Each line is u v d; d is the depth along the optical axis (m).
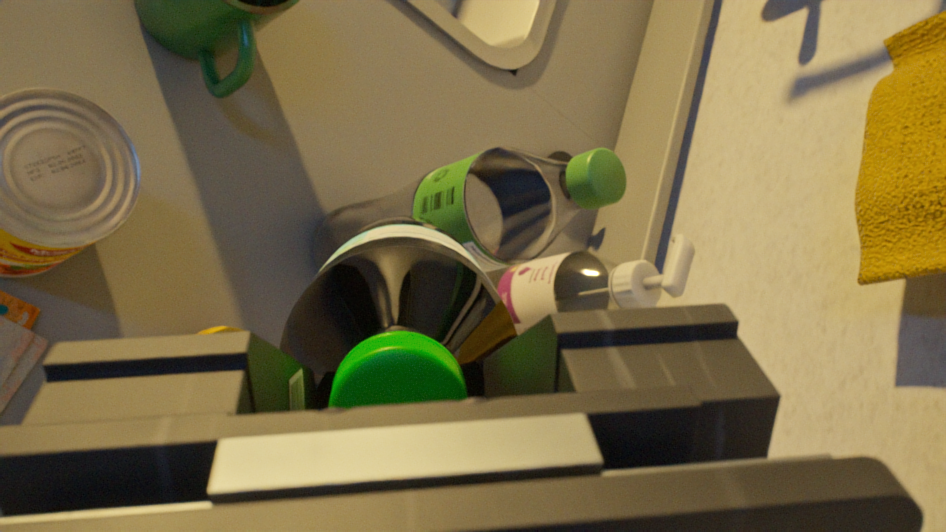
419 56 0.668
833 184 0.623
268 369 0.127
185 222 0.531
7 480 0.090
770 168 0.679
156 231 0.519
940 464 0.473
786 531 0.084
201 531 0.079
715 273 0.669
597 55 0.805
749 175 0.692
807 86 0.691
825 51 0.695
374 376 0.173
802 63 0.708
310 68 0.604
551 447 0.090
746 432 0.106
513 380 0.155
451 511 0.082
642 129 0.781
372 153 0.627
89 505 0.093
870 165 0.516
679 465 0.095
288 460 0.088
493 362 0.184
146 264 0.512
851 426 0.523
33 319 0.466
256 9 0.479
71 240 0.393
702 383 0.105
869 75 0.647
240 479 0.086
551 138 0.749
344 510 0.082
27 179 0.385
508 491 0.084
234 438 0.091
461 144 0.683
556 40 0.772
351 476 0.086
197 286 0.530
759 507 0.082
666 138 0.748
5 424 0.453
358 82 0.628
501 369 0.171
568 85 0.773
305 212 0.585
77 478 0.091
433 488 0.087
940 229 0.471
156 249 0.517
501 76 0.722
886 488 0.084
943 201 0.468
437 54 0.680
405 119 0.651
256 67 0.577
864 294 0.560
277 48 0.589
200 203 0.539
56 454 0.089
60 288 0.480
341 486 0.086
